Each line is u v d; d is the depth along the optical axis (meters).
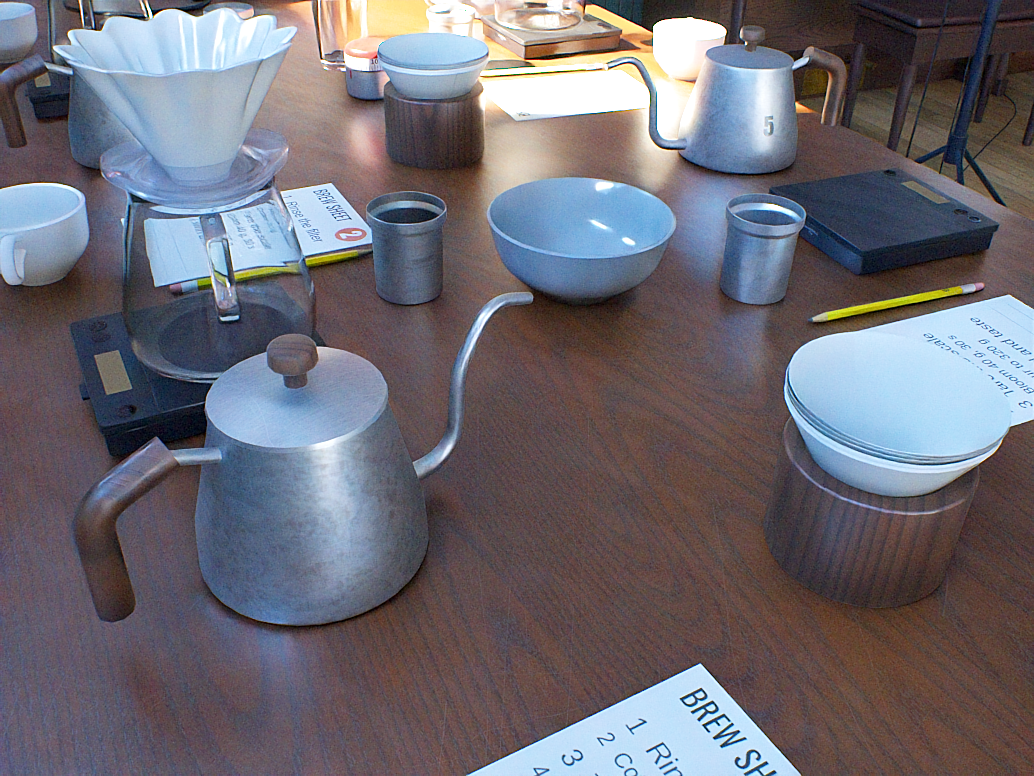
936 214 0.901
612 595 0.542
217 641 0.508
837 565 0.527
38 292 0.798
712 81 1.014
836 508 0.511
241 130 0.596
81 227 0.795
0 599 0.527
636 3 3.965
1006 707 0.485
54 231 0.770
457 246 0.882
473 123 1.018
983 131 3.845
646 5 3.928
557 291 0.766
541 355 0.739
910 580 0.526
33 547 0.560
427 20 1.507
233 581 0.508
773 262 0.786
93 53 0.594
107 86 0.547
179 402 0.632
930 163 3.549
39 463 0.621
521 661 0.503
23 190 0.822
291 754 0.454
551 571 0.555
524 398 0.693
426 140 1.007
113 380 0.650
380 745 0.460
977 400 0.530
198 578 0.544
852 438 0.483
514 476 0.623
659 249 0.762
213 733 0.462
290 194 0.964
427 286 0.790
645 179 1.018
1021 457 0.651
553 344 0.752
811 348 0.554
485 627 0.521
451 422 0.597
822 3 3.908
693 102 1.043
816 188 0.942
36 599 0.527
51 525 0.575
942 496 0.508
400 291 0.787
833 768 0.455
